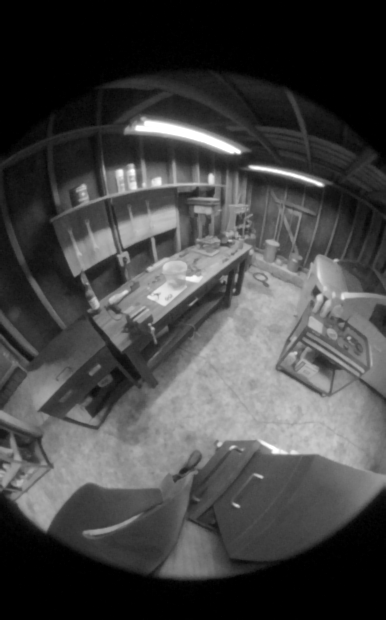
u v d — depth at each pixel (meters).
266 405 1.466
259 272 3.207
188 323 1.969
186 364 1.864
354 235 1.590
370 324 0.937
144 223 1.280
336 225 1.805
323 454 0.905
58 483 0.667
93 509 0.114
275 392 1.551
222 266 1.605
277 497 0.155
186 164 1.236
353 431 0.922
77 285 1.146
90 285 1.260
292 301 2.563
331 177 1.132
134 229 1.192
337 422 1.110
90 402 1.311
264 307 2.465
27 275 0.657
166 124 0.365
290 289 2.809
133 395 1.608
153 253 1.601
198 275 1.479
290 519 0.078
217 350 1.976
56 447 1.021
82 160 0.519
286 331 2.118
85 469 0.941
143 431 1.343
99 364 1.016
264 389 1.593
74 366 0.865
